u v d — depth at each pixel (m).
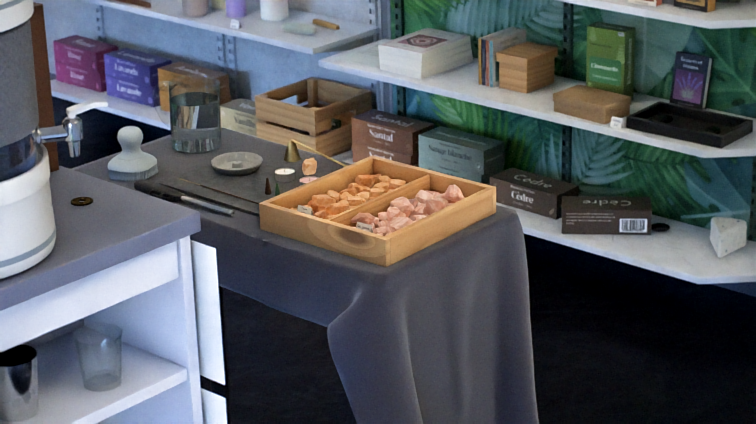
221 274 3.165
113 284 2.253
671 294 4.479
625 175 4.632
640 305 4.422
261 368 4.151
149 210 2.323
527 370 3.221
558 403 3.944
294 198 3.155
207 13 5.257
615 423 3.850
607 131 4.261
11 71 2.059
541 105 4.437
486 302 3.144
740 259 4.296
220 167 3.353
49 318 2.186
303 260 3.013
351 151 5.119
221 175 3.369
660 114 4.323
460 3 4.846
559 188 4.595
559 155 4.764
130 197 2.371
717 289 4.500
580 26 4.590
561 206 4.574
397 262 2.963
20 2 2.047
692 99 4.369
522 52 4.545
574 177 4.751
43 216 2.151
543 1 4.649
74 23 6.055
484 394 3.205
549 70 4.583
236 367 4.159
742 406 3.906
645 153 4.567
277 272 3.059
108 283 2.246
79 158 5.583
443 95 4.591
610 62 4.403
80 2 5.999
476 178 4.722
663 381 4.030
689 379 4.036
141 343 2.443
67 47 5.774
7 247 2.104
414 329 3.003
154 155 3.506
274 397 4.010
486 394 3.209
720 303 4.420
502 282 3.158
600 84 4.442
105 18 5.931
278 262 3.049
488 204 3.137
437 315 3.043
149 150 3.535
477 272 3.101
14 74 2.064
